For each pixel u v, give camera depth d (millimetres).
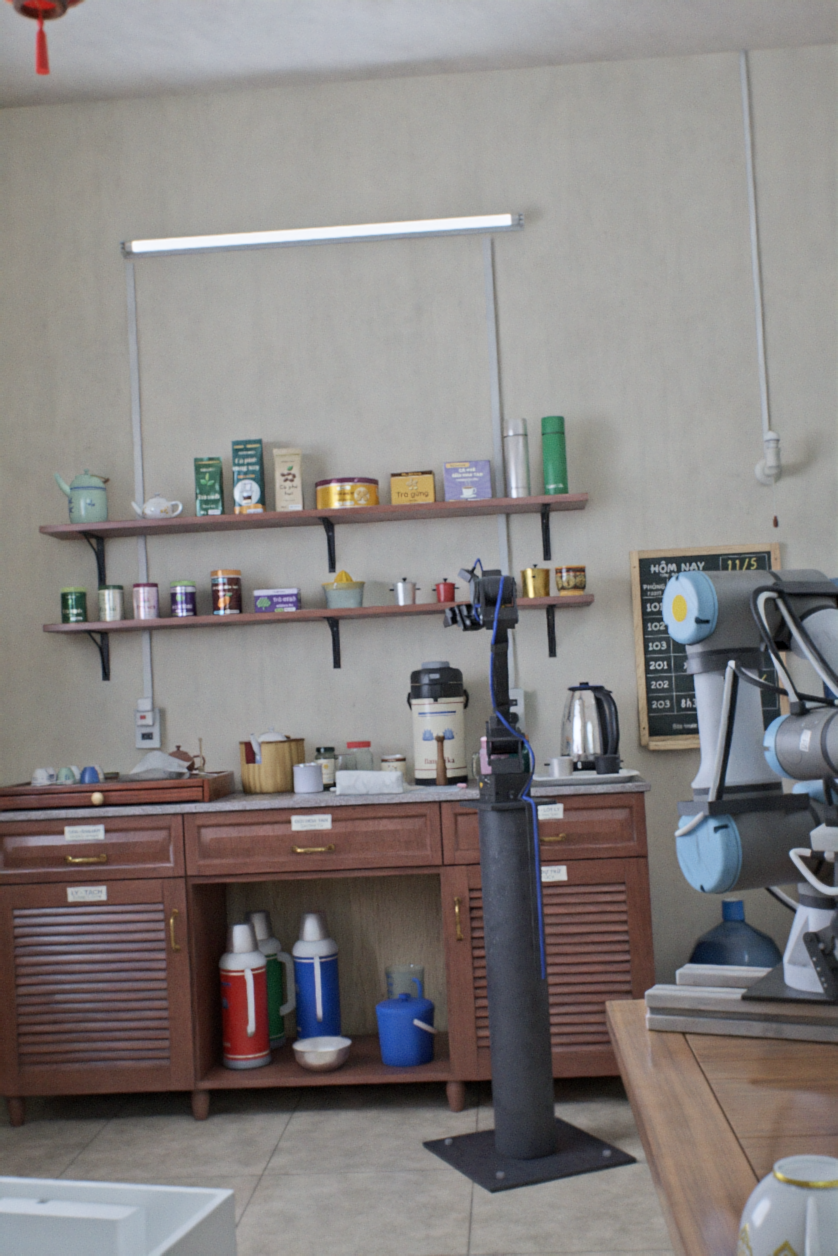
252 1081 3758
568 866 3709
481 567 3816
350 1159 3406
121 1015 3772
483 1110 3745
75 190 4377
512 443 4116
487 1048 3713
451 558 4258
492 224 4239
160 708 4296
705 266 4246
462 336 4283
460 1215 3008
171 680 4297
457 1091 3734
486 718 4233
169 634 4303
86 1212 1647
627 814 3711
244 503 4171
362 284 4309
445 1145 3436
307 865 3752
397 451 4282
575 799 3714
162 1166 3426
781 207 4238
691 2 3940
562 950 3704
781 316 4225
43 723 4316
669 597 1456
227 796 3995
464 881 3724
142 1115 3861
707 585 1417
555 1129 3359
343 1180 3262
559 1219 2956
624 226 4266
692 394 4233
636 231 4263
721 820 1386
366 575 4273
